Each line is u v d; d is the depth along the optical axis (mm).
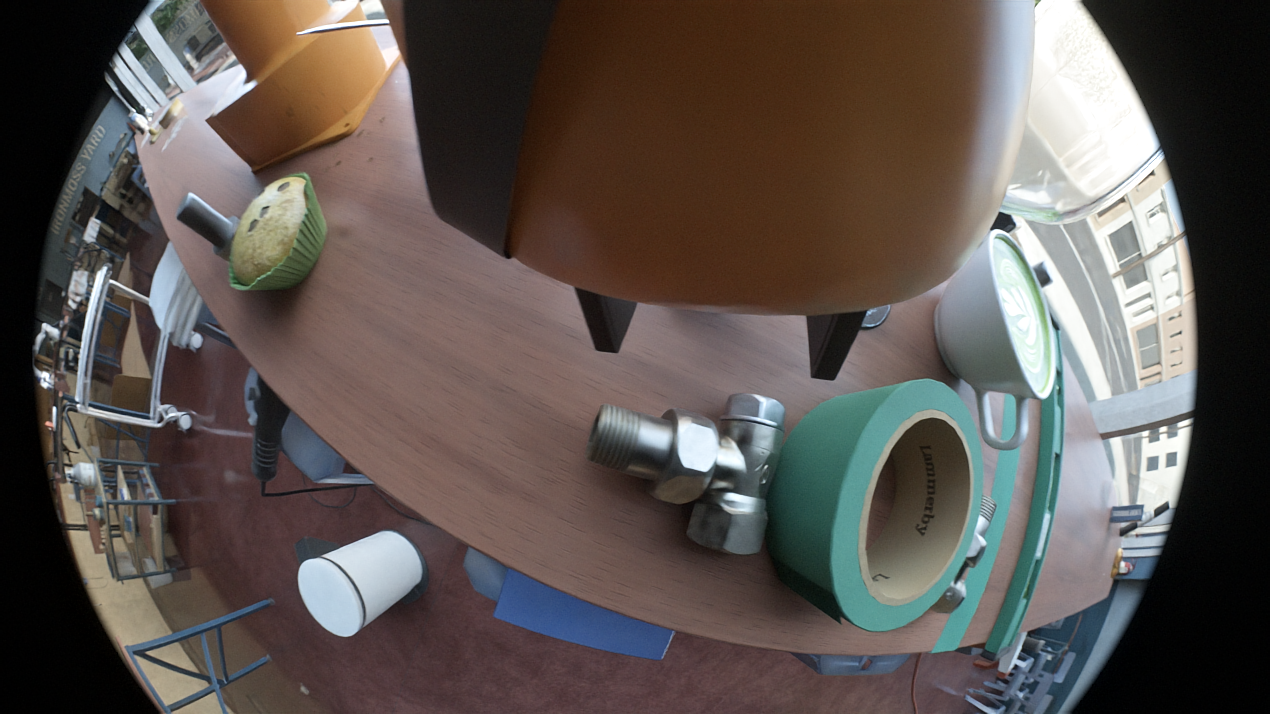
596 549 120
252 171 152
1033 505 124
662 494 103
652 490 105
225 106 86
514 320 139
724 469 105
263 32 67
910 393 92
